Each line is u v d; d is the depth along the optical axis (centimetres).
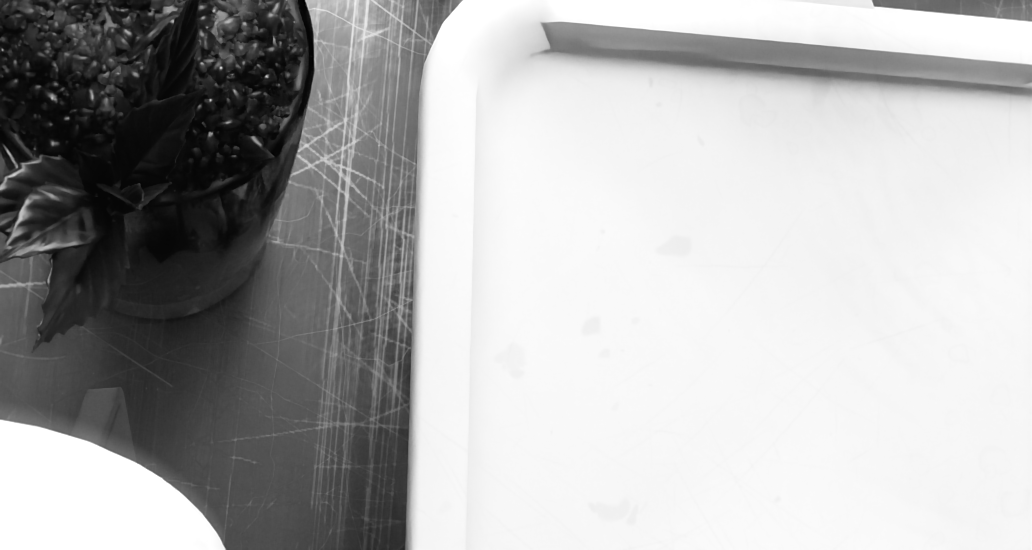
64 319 27.9
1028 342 39.5
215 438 44.3
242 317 45.1
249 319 45.2
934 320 39.1
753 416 37.6
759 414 37.7
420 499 34.8
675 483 36.9
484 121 37.2
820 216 39.0
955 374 38.9
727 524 37.0
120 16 30.6
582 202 37.8
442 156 36.4
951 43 39.7
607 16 37.9
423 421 35.2
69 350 44.0
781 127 39.2
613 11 38.0
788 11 39.0
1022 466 38.8
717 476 37.2
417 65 47.6
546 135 37.9
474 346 35.9
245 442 44.5
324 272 45.9
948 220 39.7
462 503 35.0
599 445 36.7
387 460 45.2
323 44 47.2
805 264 38.7
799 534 37.3
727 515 37.0
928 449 38.4
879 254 39.1
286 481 44.5
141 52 30.7
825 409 38.0
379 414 45.4
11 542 15.2
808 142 39.3
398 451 45.3
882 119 39.8
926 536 38.0
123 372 44.2
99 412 19.6
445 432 35.2
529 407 36.6
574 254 37.5
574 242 37.5
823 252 38.8
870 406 38.3
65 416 43.6
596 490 36.5
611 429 36.9
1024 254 39.9
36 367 43.7
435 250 36.0
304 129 46.6
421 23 47.9
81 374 43.9
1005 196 40.1
